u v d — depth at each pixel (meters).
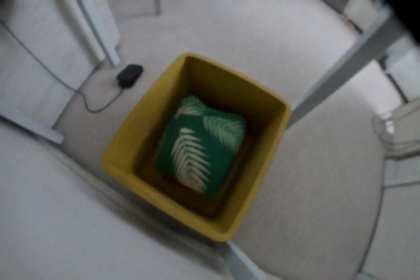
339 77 0.221
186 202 0.590
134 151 0.485
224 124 0.447
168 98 0.489
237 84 0.432
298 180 0.607
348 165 0.620
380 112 0.682
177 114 0.482
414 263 0.198
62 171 0.420
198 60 0.414
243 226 0.585
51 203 0.221
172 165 0.468
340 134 0.640
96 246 0.207
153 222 0.502
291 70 0.680
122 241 0.278
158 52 0.679
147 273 0.221
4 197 0.127
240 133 0.448
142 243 0.325
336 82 0.238
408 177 0.394
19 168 0.221
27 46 0.260
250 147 0.611
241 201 0.382
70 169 0.506
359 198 0.600
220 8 0.748
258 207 0.594
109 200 0.481
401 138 0.467
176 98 0.541
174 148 0.455
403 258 0.283
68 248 0.158
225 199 0.551
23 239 0.109
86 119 0.632
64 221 0.205
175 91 0.501
